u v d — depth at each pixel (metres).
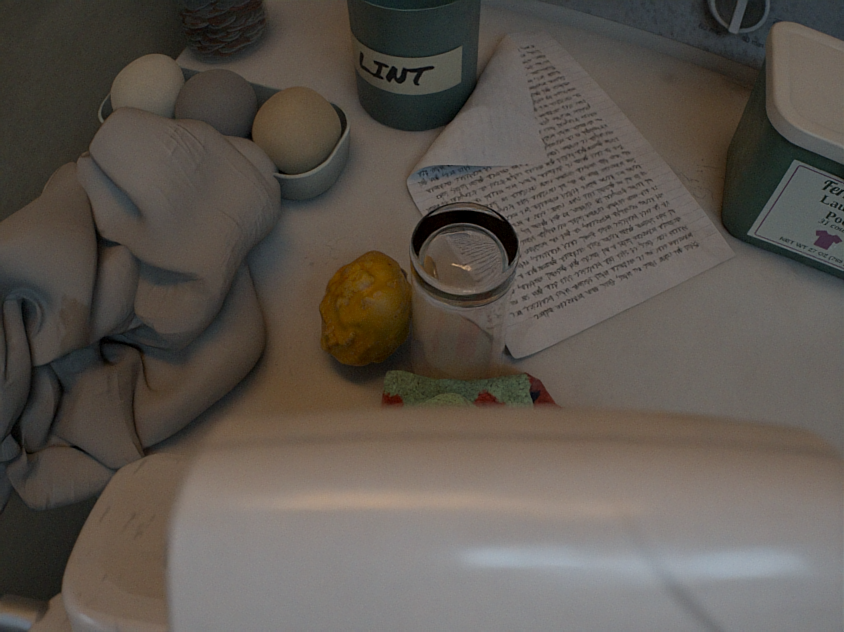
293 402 0.459
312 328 0.483
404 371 0.444
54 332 0.391
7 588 0.823
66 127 0.712
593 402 0.455
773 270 0.500
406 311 0.426
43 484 0.407
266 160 0.493
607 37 0.620
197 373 0.431
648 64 0.603
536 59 0.602
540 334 0.476
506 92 0.553
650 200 0.528
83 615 0.122
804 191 0.428
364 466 0.053
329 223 0.523
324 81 0.594
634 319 0.482
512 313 0.483
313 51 0.613
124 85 0.510
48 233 0.371
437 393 0.432
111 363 0.439
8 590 0.826
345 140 0.514
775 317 0.481
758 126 0.437
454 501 0.050
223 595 0.050
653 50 0.612
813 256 0.483
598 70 0.597
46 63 0.637
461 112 0.545
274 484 0.052
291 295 0.496
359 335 0.423
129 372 0.429
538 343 0.473
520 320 0.481
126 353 0.442
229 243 0.418
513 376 0.427
